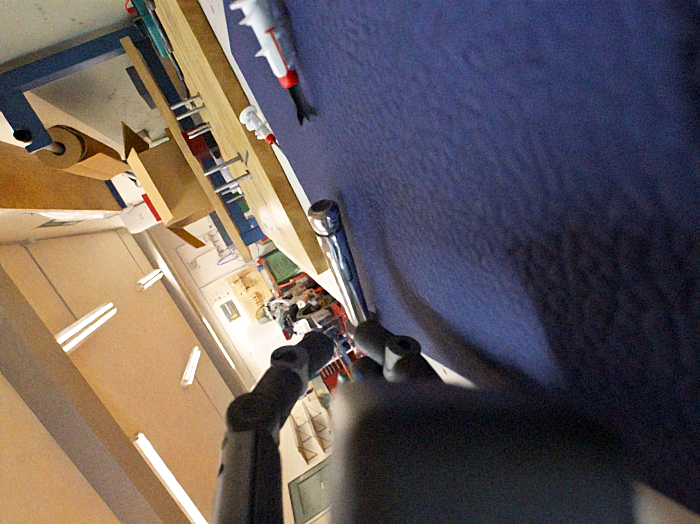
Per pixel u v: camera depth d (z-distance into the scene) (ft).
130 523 8.258
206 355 21.479
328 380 22.192
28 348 7.334
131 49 3.127
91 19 2.982
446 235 0.323
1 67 3.023
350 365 16.235
